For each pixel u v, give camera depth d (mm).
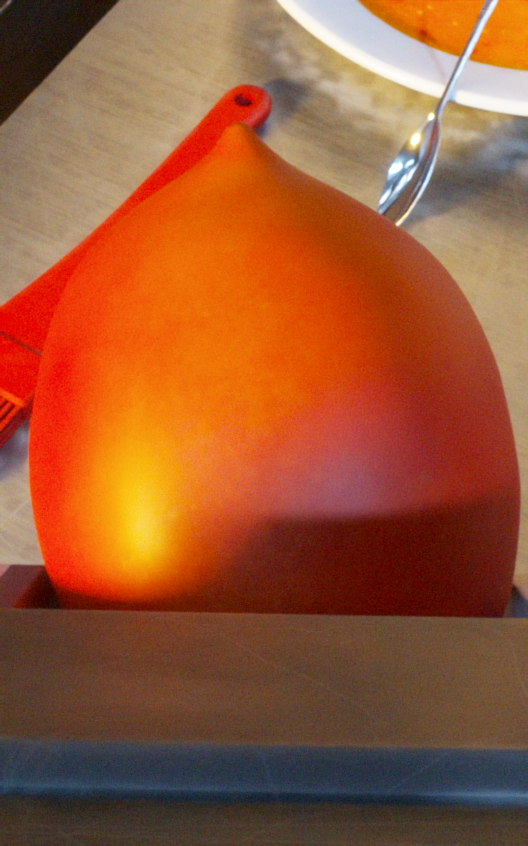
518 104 489
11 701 88
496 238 499
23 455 437
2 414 434
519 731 85
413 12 536
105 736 84
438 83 493
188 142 507
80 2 665
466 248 496
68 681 91
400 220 491
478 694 90
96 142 518
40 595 156
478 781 82
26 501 428
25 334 452
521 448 447
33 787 81
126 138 520
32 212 496
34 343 450
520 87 500
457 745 83
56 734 84
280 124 527
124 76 539
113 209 499
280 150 520
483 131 530
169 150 517
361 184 511
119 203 500
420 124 496
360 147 522
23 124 521
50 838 77
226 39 554
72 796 81
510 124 533
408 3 539
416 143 498
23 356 445
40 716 86
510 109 490
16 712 87
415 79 494
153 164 512
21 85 648
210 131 511
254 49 551
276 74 543
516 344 472
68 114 525
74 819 79
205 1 567
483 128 531
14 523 423
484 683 92
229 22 560
